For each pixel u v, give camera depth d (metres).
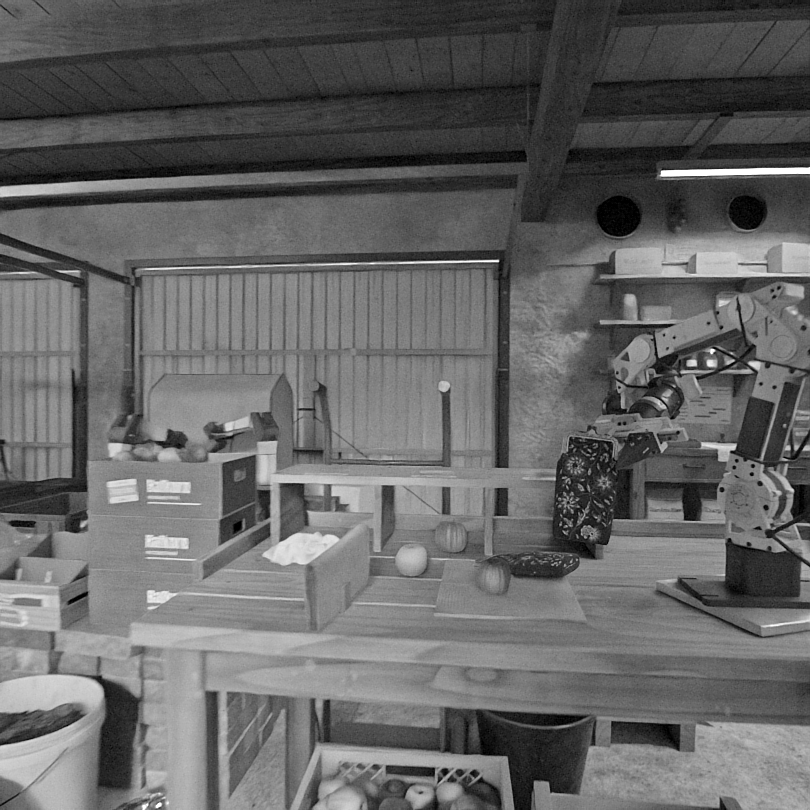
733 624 0.842
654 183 4.225
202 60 2.986
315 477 1.251
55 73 3.083
